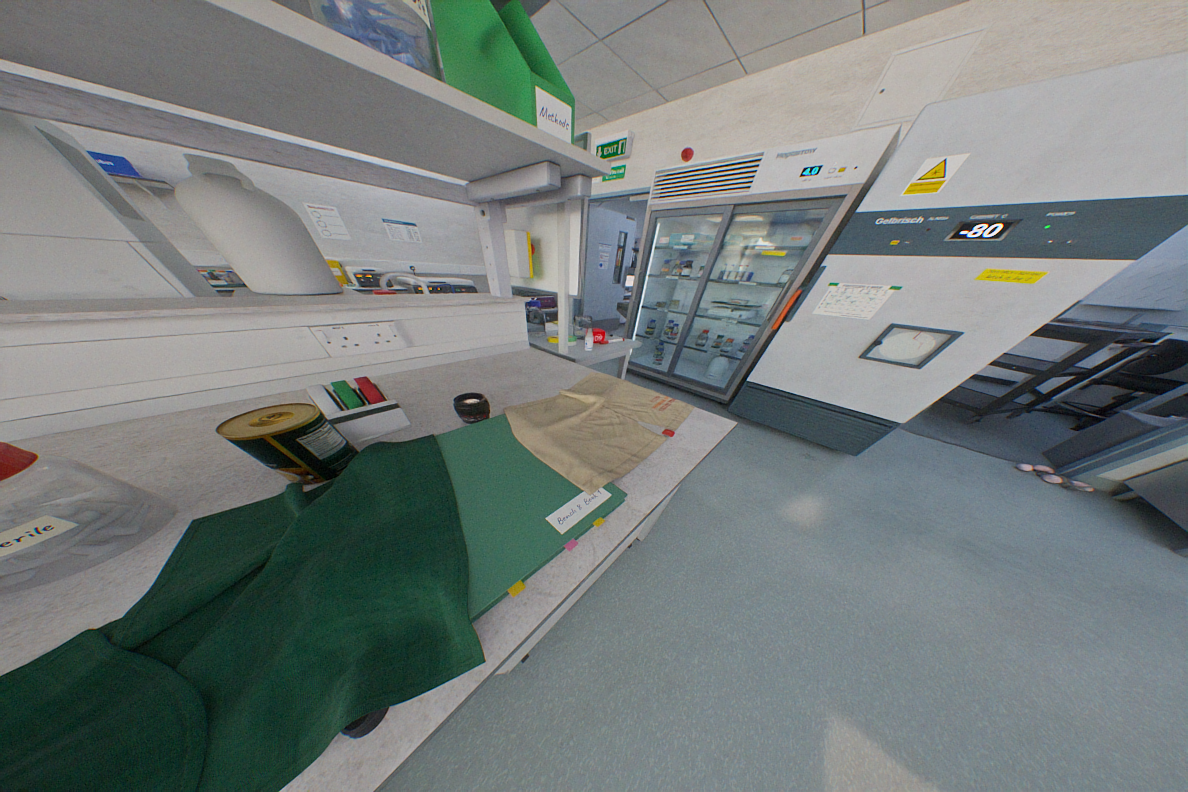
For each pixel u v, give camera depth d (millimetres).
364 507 297
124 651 184
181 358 430
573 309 3759
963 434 2047
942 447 1856
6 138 373
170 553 252
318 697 176
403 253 2694
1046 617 906
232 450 381
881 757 613
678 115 1978
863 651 789
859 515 1257
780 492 1361
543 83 357
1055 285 906
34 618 203
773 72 1592
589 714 644
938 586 978
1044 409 2438
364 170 473
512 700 657
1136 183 754
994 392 2984
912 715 677
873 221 1097
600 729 624
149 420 432
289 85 271
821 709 676
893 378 1292
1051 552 1140
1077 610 933
